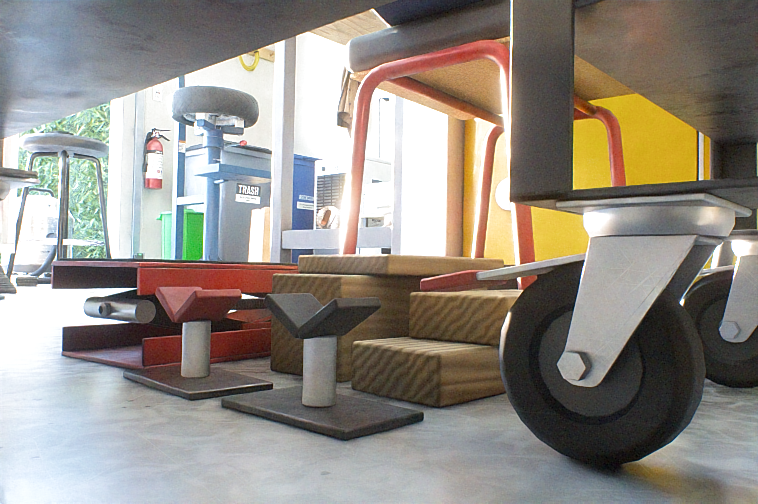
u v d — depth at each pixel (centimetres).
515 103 30.6
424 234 133.7
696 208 27.1
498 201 127.1
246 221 420.6
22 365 58.1
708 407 45.5
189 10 25.3
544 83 29.6
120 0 24.4
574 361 30.0
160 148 429.2
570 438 31.3
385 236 152.9
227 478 28.1
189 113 287.0
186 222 372.6
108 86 36.3
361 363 48.5
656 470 30.5
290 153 181.5
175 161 319.7
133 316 58.2
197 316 49.7
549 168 29.3
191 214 373.5
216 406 42.6
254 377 54.2
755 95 42.4
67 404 42.3
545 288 32.4
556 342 32.8
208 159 298.0
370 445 33.9
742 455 33.4
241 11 25.3
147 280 55.3
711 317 55.1
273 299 41.8
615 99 112.5
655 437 28.7
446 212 130.3
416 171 135.7
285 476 28.5
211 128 294.8
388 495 26.4
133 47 29.7
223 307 50.0
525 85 30.2
